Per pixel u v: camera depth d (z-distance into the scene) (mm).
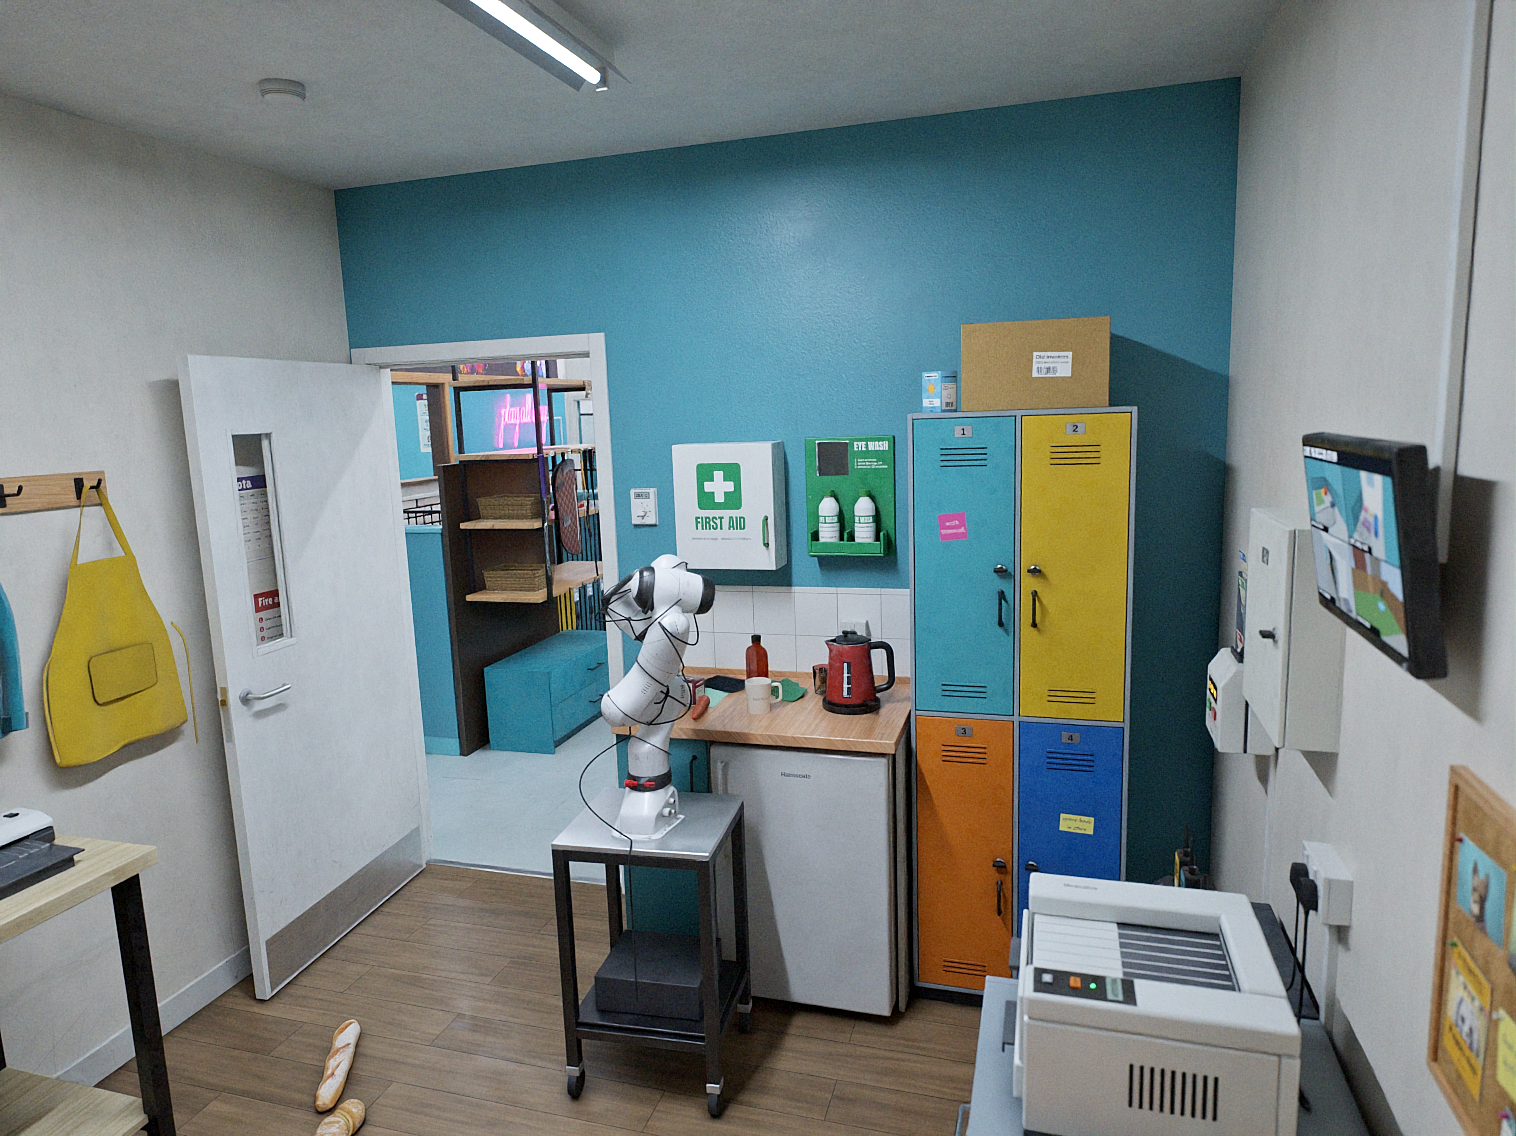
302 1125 2567
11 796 2538
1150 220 2841
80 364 2703
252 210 3275
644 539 3489
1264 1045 1347
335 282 3656
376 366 3685
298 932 3264
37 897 1975
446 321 3588
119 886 2168
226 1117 2607
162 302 2949
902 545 3212
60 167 2642
